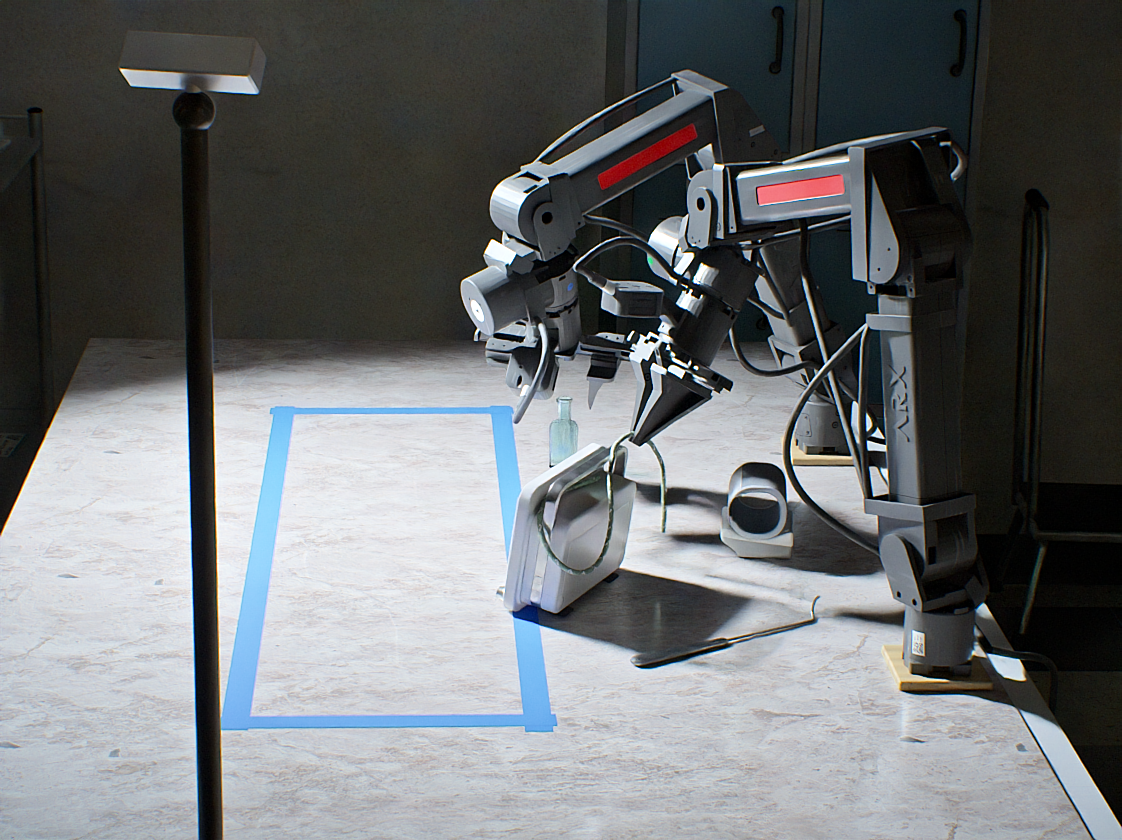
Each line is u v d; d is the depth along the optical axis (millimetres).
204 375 1612
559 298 2433
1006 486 4639
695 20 3880
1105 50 4387
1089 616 4541
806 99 3928
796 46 3900
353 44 4323
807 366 2594
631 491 2293
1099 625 4499
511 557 2200
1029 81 4398
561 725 1995
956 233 2043
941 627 2072
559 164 2425
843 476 2619
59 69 4314
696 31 3886
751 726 2001
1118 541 4321
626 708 2030
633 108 3920
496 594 2227
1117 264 4512
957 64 3919
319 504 2495
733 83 3914
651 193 3964
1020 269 4401
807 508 2518
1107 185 4465
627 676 2094
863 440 2088
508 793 1874
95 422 2740
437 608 2232
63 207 4391
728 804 1864
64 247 4414
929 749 1967
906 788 1898
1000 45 4376
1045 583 4692
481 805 1853
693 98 2463
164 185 4387
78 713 1995
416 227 4431
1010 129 4424
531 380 2424
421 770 1909
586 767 1921
